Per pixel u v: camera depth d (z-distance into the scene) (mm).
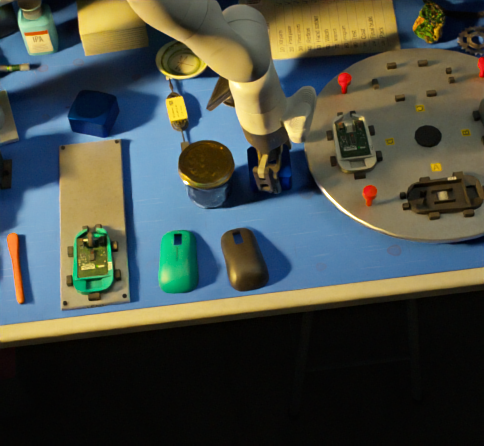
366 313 2478
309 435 2310
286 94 1736
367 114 1661
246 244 1548
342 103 1677
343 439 2300
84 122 1679
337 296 1512
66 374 2428
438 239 1519
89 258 1547
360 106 1671
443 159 1602
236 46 1286
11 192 1650
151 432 2334
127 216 1611
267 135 1474
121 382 2409
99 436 2335
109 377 2418
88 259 1546
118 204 1615
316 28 1818
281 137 1492
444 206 1537
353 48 1786
